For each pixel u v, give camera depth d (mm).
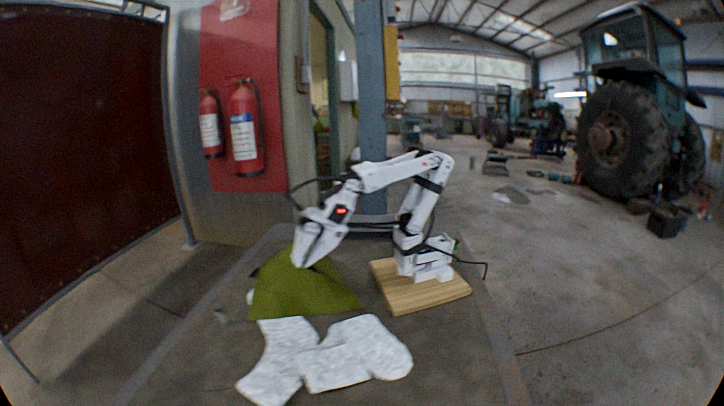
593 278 1001
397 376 250
